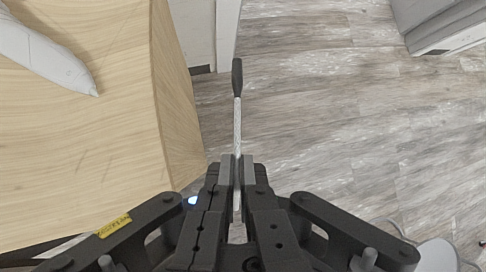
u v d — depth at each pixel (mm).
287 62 1125
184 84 667
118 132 219
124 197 222
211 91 998
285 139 1122
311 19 1170
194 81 970
